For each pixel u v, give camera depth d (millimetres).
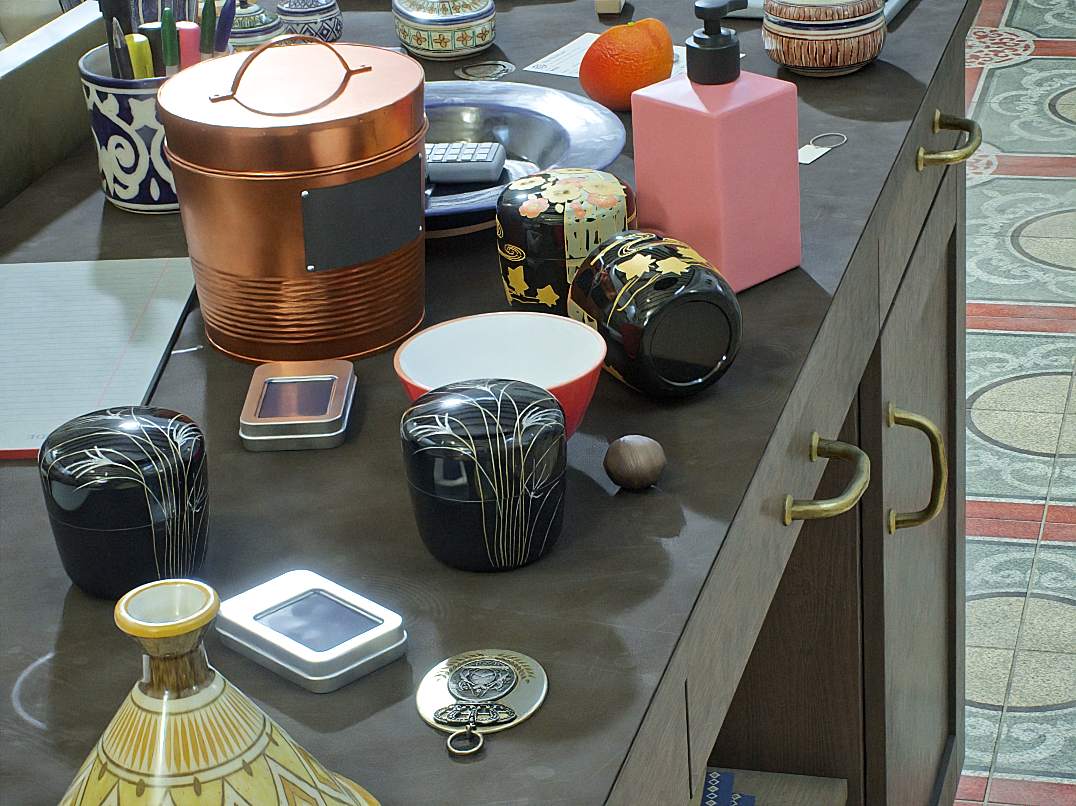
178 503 1435
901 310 2251
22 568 1499
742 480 1543
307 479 1578
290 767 1190
